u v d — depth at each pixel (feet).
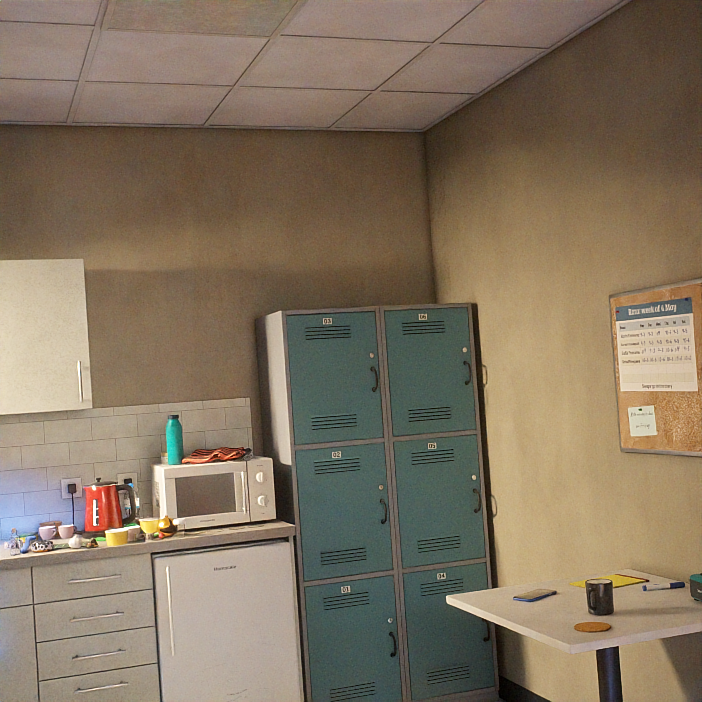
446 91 14.779
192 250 15.627
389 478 14.908
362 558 14.699
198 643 13.315
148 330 15.343
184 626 13.267
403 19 11.722
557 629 9.539
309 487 14.501
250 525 14.159
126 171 15.358
